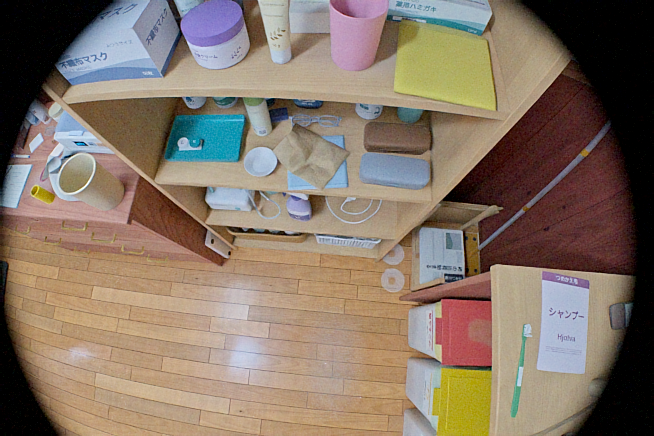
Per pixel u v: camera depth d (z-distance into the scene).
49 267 1.438
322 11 0.370
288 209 0.945
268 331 1.342
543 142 0.853
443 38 0.384
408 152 0.687
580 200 0.789
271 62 0.387
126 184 0.710
